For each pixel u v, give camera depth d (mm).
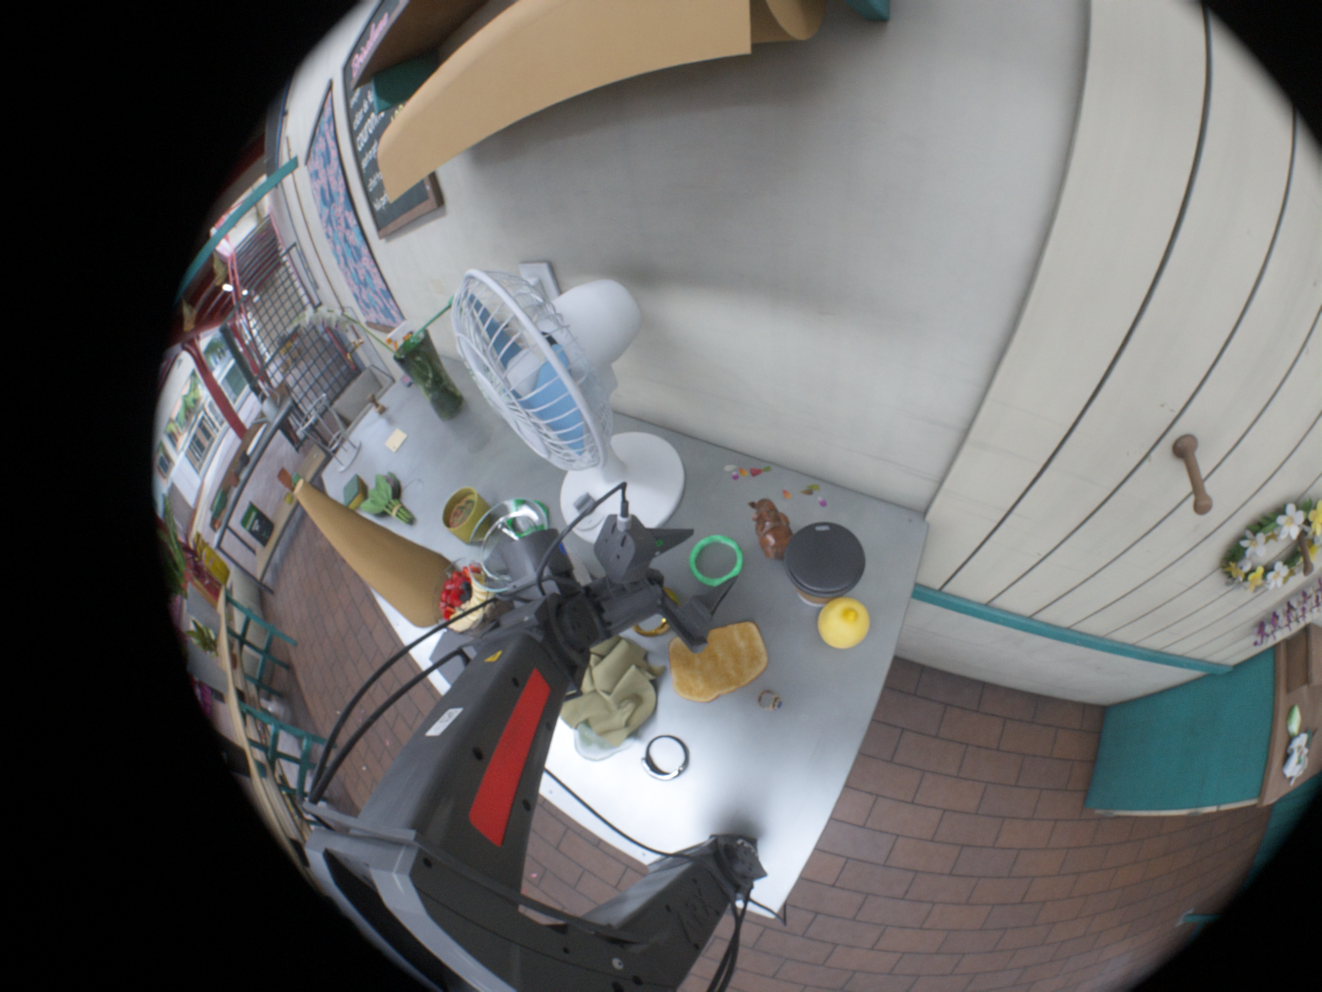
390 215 451
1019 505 437
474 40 91
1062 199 184
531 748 120
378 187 382
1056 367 288
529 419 300
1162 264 172
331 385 2375
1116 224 172
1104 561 434
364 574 316
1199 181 99
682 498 576
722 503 570
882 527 541
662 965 58
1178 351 205
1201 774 335
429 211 409
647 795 324
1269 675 274
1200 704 501
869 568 504
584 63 119
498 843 61
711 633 439
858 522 547
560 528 542
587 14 89
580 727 369
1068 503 395
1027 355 296
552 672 187
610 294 373
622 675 388
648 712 383
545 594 262
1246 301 131
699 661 418
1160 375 231
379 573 332
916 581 696
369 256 626
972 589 639
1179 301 178
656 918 89
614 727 371
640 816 306
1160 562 377
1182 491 289
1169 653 524
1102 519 384
